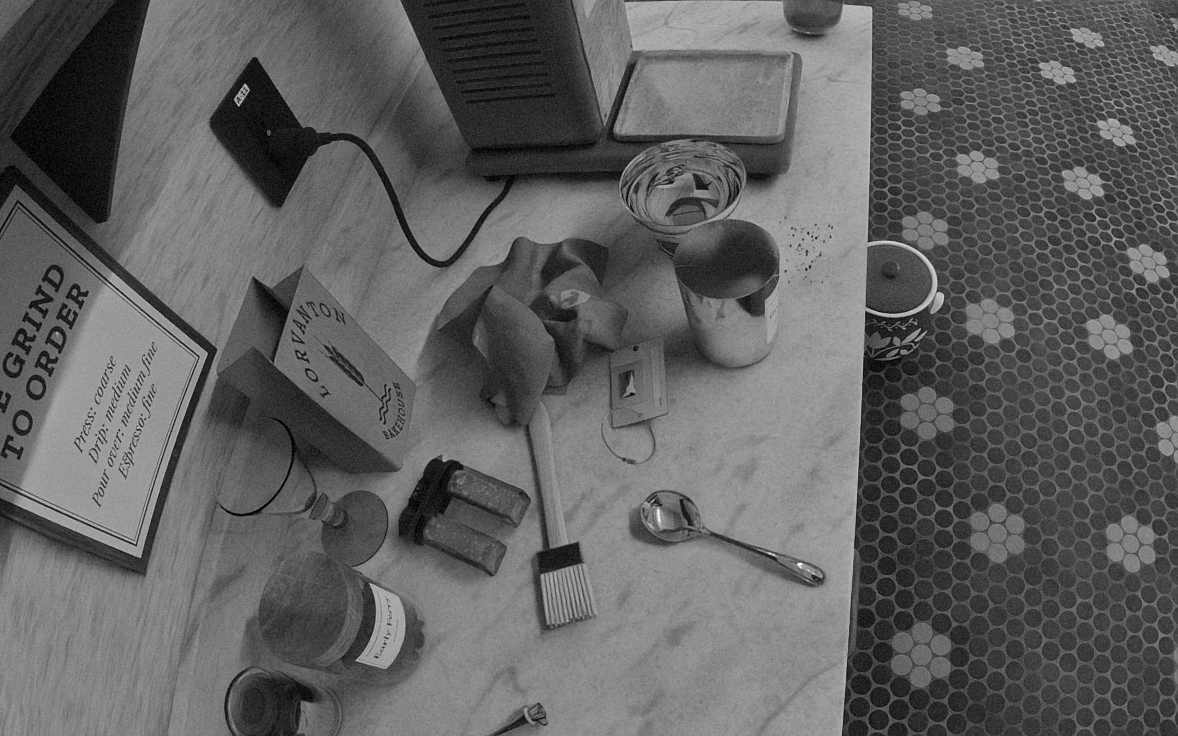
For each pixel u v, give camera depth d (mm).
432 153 759
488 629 580
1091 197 1833
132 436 406
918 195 1821
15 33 119
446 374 657
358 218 651
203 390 495
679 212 677
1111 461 1576
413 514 580
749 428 635
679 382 650
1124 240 1784
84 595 379
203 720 487
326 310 496
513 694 563
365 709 557
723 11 836
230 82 439
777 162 692
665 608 586
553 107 634
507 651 575
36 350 306
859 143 747
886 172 1848
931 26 2085
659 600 588
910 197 1818
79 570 374
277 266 565
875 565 1505
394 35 654
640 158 636
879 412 1614
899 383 1637
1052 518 1534
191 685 475
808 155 740
